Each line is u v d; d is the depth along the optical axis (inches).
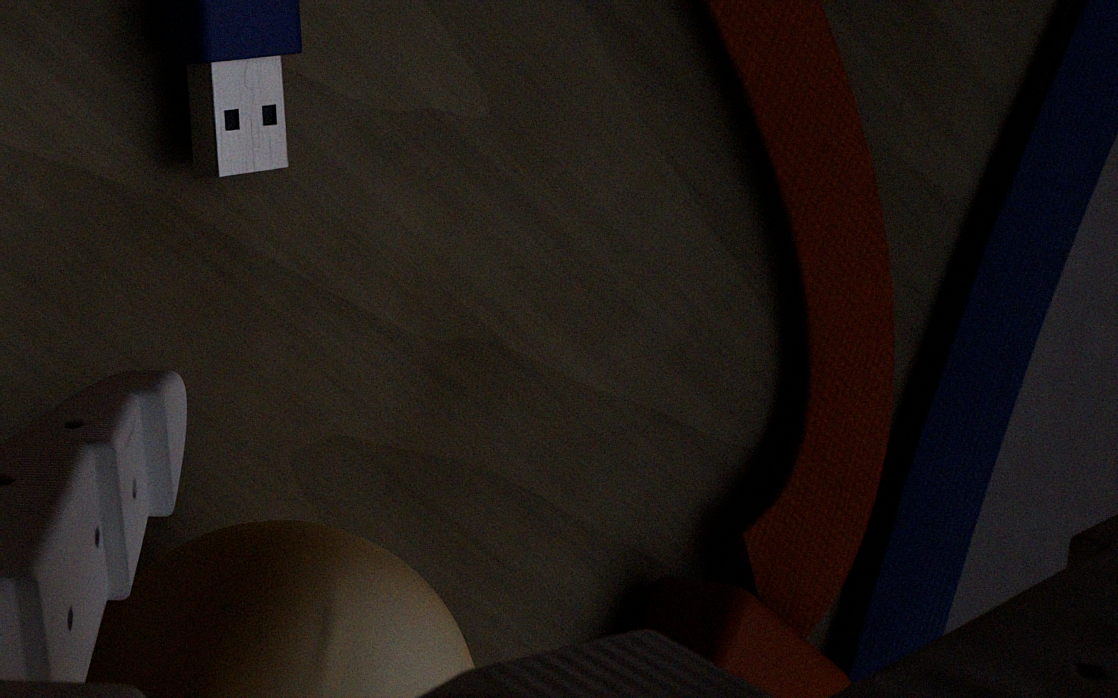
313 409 11.72
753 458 14.02
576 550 13.05
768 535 13.63
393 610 9.59
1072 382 16.11
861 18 14.44
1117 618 5.54
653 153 13.26
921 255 15.01
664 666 4.73
